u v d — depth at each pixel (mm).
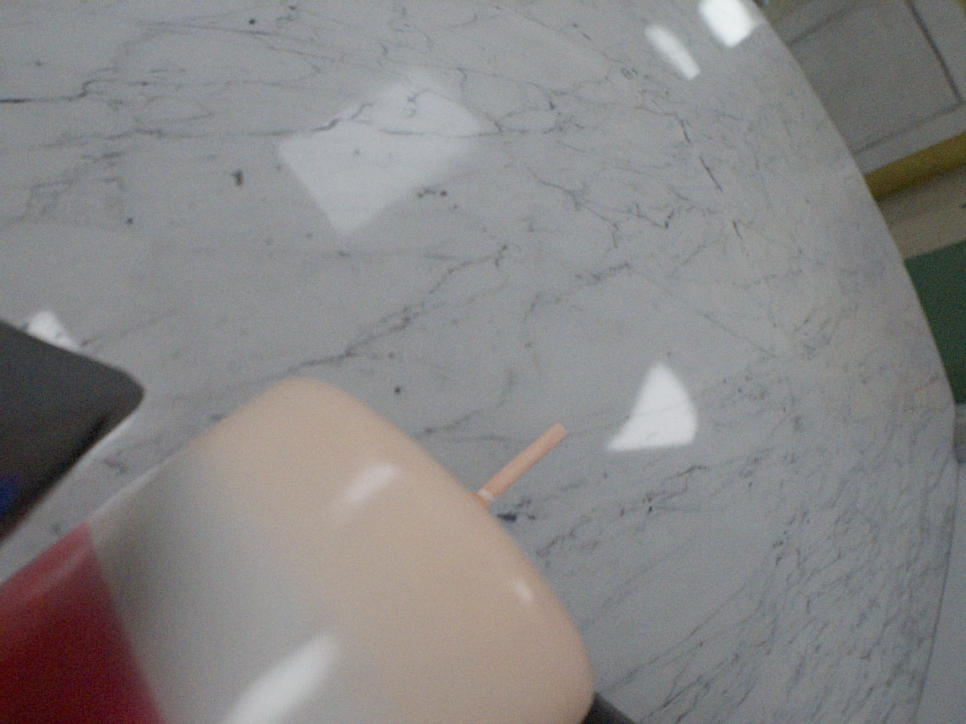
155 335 92
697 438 169
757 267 216
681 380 170
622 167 177
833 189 307
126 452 86
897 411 297
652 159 188
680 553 155
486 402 129
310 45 121
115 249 90
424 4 145
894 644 250
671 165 195
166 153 98
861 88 1836
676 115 207
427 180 132
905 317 351
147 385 90
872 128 1905
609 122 179
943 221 1777
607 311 157
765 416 196
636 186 179
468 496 50
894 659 248
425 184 132
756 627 172
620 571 141
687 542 158
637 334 162
